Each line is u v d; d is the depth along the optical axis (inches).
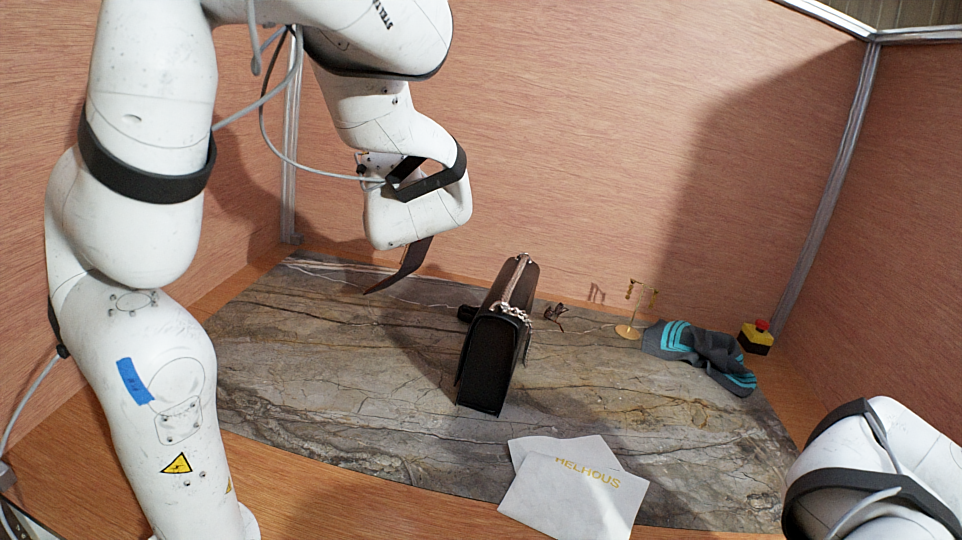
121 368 9.42
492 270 45.30
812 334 37.03
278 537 17.14
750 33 32.61
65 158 9.73
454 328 36.15
